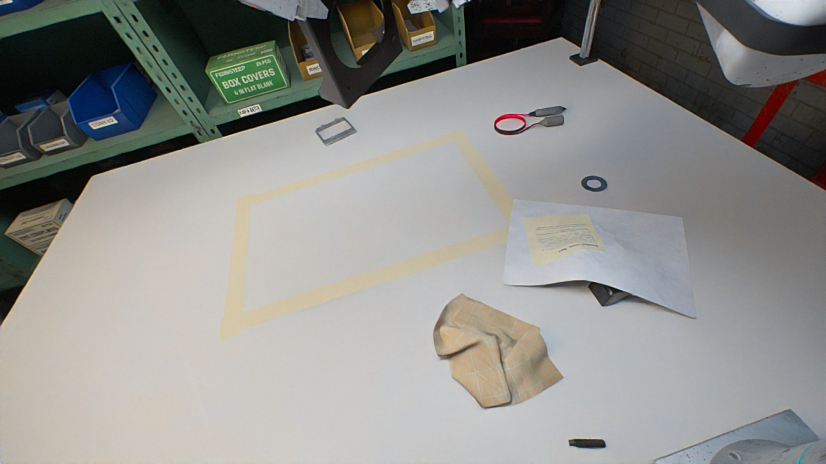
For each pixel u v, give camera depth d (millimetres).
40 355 669
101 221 928
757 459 357
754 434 403
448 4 341
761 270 545
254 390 553
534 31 2245
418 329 575
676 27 1860
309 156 968
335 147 977
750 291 526
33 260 1384
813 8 230
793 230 581
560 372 496
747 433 405
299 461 476
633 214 655
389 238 718
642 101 882
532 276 595
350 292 646
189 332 647
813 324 483
